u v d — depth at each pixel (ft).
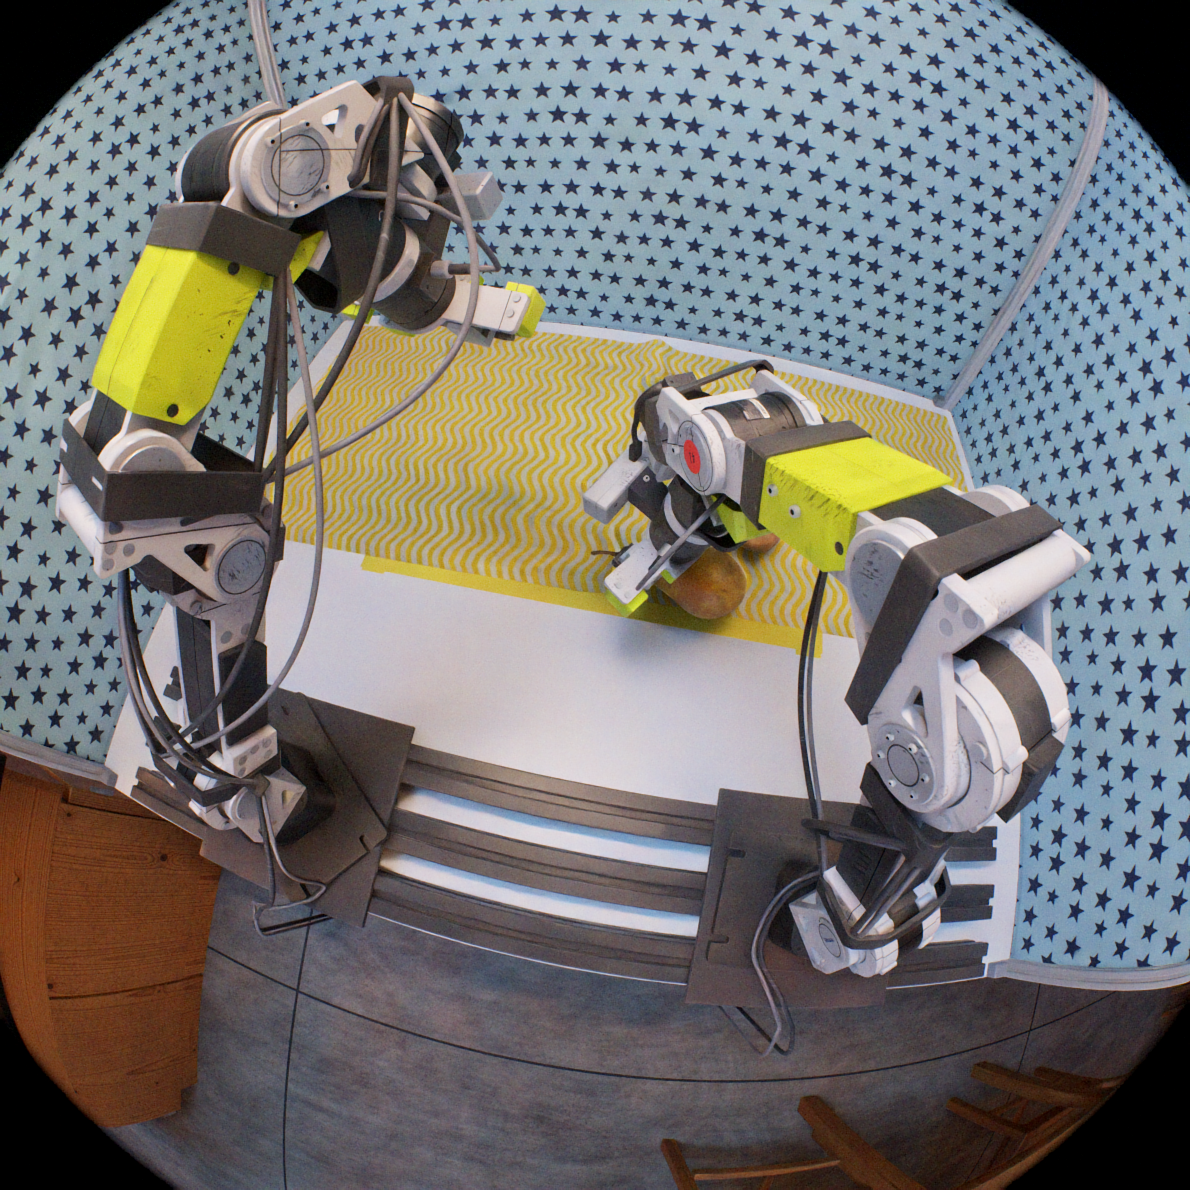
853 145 1.451
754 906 1.270
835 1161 2.089
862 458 0.698
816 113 1.376
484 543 2.011
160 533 0.580
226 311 0.533
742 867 1.324
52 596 1.249
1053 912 1.124
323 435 2.301
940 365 2.295
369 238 0.700
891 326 2.198
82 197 0.822
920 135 1.290
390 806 1.419
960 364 2.239
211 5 0.621
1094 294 1.209
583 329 2.664
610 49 1.307
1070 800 1.246
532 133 1.705
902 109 1.218
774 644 1.831
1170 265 0.703
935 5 0.666
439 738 1.667
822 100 1.314
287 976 3.317
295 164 0.464
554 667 1.789
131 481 0.493
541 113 1.612
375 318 2.769
